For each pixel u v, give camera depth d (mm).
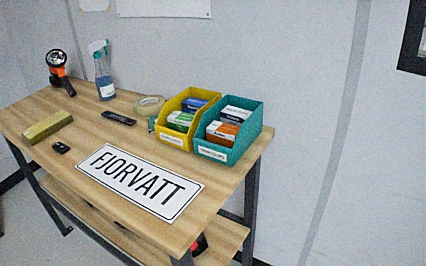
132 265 948
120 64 1100
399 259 809
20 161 1221
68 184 695
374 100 622
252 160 733
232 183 656
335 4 561
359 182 764
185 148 771
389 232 783
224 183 658
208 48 825
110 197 637
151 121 905
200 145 729
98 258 1442
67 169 733
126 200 627
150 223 568
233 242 1012
